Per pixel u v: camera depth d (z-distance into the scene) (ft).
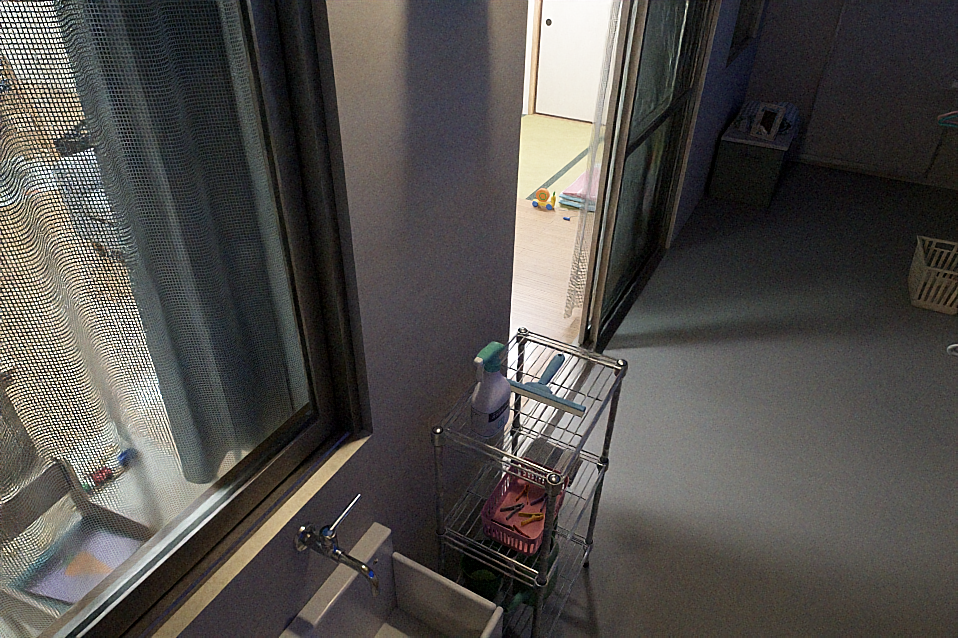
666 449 7.893
